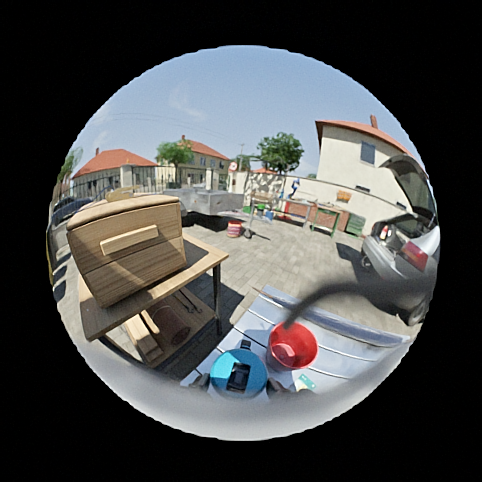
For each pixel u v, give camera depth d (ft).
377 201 10.622
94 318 0.546
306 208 15.479
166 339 1.589
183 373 1.803
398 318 2.486
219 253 1.804
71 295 1.909
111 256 0.670
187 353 2.258
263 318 1.146
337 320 0.956
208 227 9.839
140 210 0.787
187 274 1.329
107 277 0.658
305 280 5.110
